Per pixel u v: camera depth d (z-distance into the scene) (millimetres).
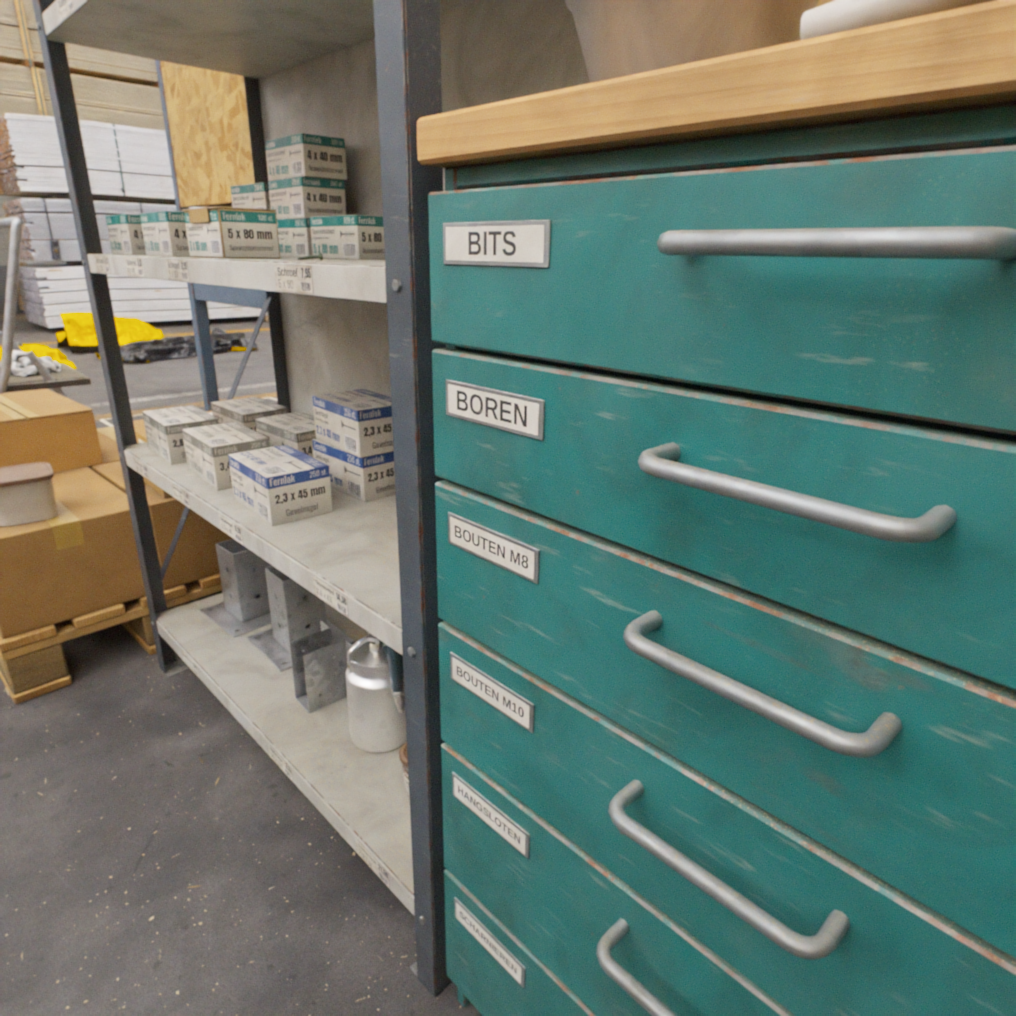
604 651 474
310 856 1011
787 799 394
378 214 1118
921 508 307
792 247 284
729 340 355
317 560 825
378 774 990
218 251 866
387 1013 804
